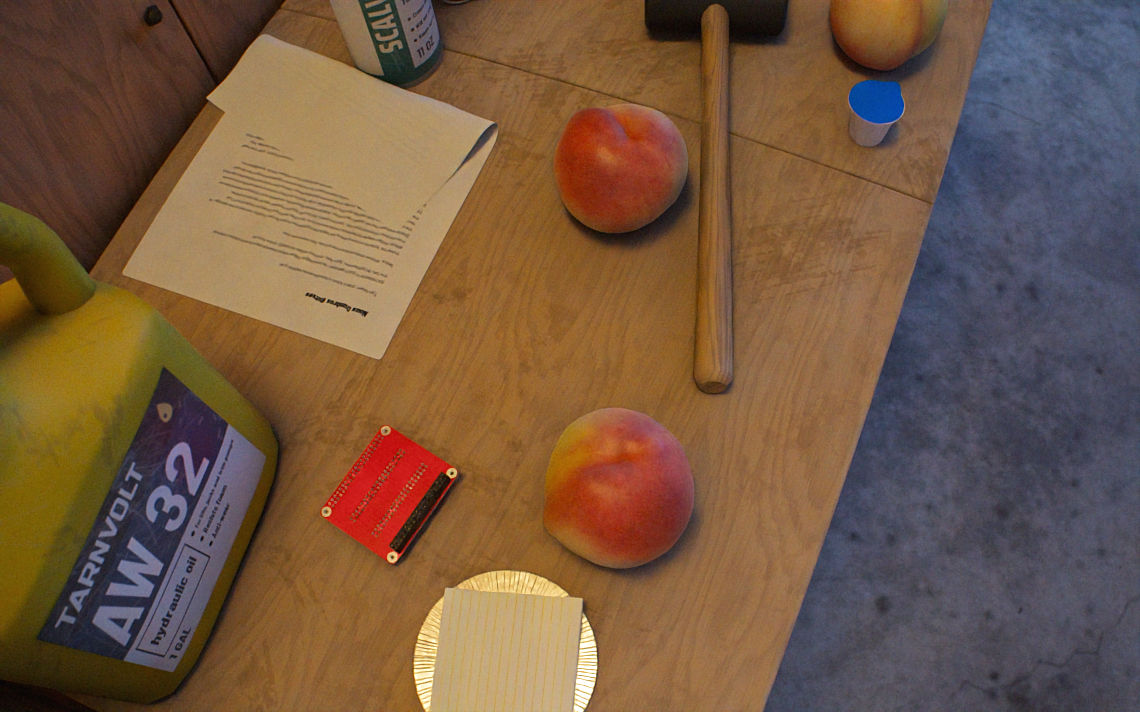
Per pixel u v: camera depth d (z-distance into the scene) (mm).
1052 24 1815
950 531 1442
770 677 468
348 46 567
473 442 511
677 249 551
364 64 573
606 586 484
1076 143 1704
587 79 597
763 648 473
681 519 442
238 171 574
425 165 569
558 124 584
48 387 323
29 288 332
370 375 524
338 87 575
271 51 592
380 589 483
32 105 464
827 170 571
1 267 489
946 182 1665
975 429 1500
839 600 1407
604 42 608
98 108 515
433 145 569
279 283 545
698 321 512
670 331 533
